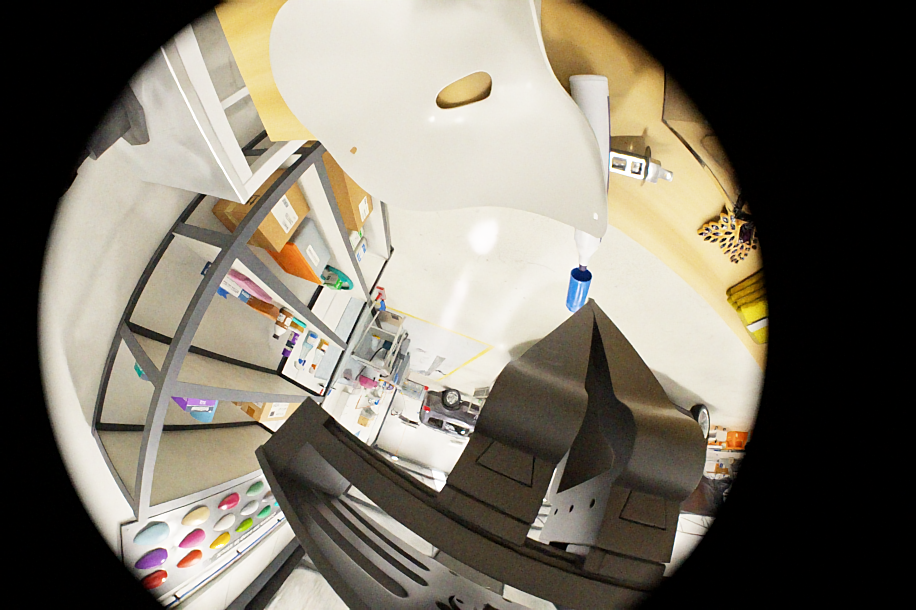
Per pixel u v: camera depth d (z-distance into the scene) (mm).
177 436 677
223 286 701
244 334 1111
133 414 483
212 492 534
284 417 1091
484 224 1210
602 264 1002
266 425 1563
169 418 676
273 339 1398
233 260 472
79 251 212
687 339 951
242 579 1328
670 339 1086
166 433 632
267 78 88
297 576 2308
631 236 104
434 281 2062
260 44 61
